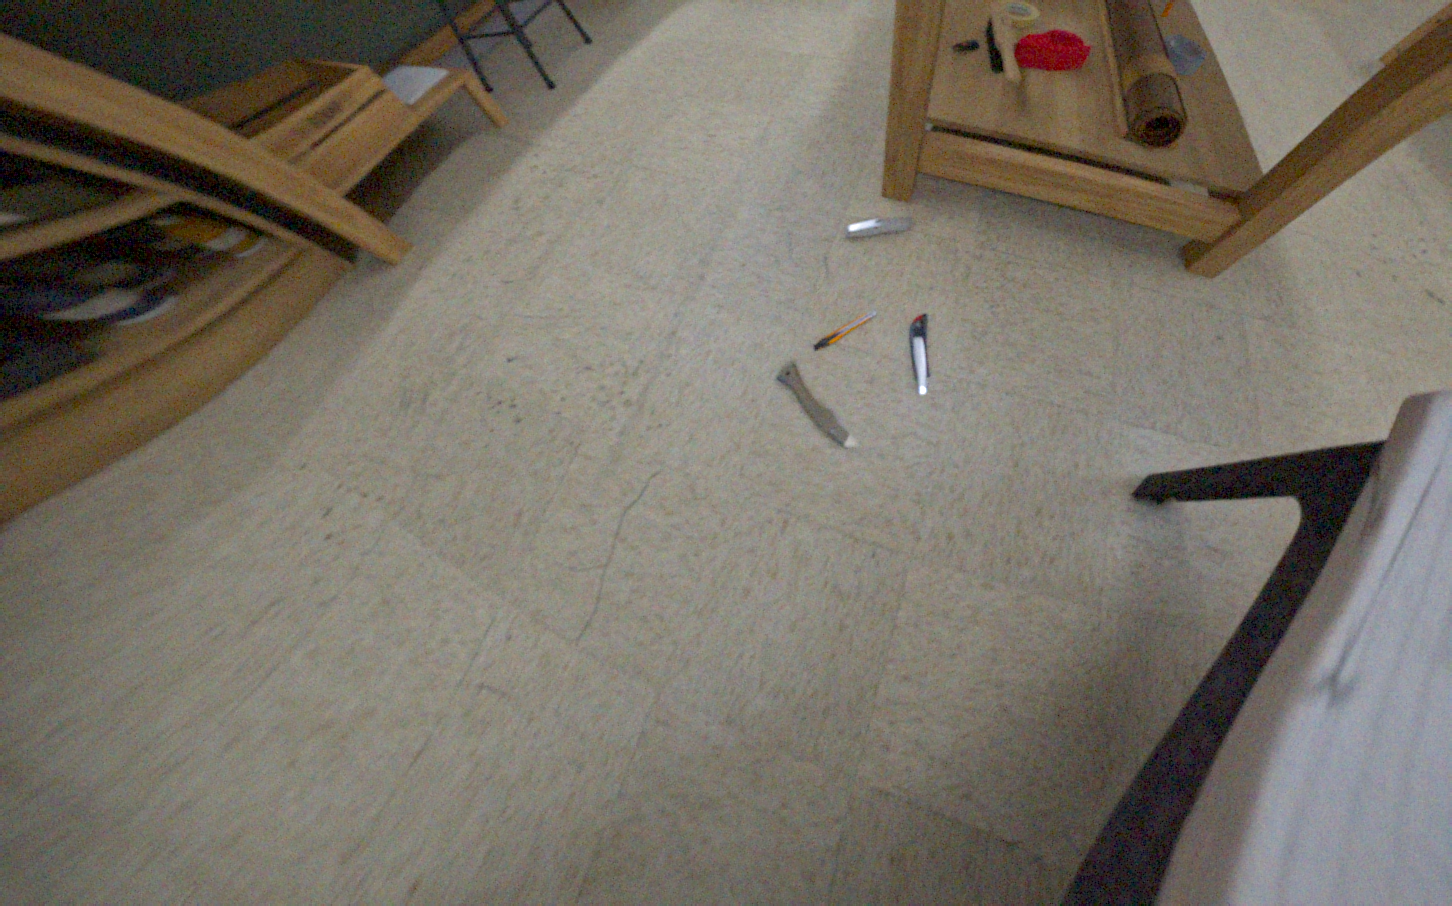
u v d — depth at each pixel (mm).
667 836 408
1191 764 211
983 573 571
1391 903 154
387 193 1032
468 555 573
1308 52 1358
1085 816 411
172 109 536
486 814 419
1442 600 200
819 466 660
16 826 458
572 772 437
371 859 411
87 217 577
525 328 797
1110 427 677
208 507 603
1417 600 200
